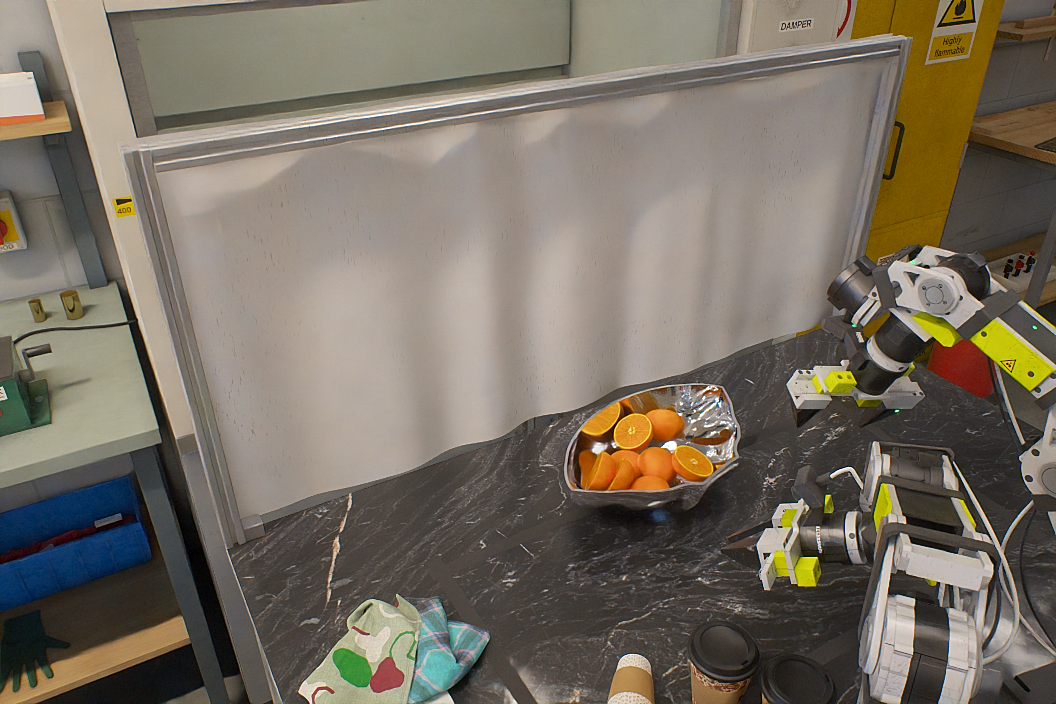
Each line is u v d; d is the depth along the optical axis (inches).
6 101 61.62
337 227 45.45
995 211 150.13
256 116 77.48
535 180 51.35
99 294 75.82
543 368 59.13
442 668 40.35
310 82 76.42
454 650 42.25
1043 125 129.68
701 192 58.29
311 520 51.67
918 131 97.50
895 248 105.88
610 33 81.85
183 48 69.90
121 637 73.57
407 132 43.39
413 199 47.52
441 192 48.28
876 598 26.44
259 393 48.19
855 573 47.62
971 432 59.26
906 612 25.01
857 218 67.42
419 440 55.36
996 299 35.60
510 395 58.17
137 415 59.19
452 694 40.83
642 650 43.06
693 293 62.56
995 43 125.81
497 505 52.81
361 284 47.78
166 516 63.24
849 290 40.25
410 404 53.56
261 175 42.38
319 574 47.75
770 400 62.90
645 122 53.50
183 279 42.89
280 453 50.84
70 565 77.13
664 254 59.42
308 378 49.31
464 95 45.97
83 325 70.75
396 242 47.93
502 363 56.24
